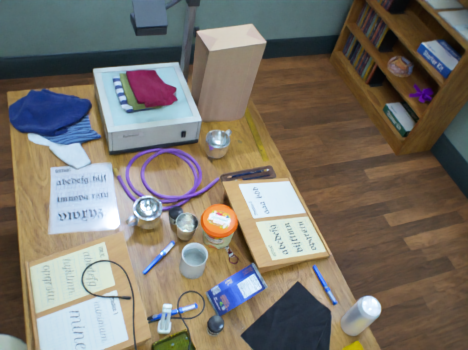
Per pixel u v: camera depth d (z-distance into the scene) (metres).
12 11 2.512
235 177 1.638
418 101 2.809
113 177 1.554
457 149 2.871
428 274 2.432
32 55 2.758
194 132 1.653
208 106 1.722
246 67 1.627
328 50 3.561
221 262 1.419
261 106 3.058
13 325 1.915
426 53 2.644
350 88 3.331
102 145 1.634
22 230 1.373
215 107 1.739
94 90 1.804
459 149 2.856
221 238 1.372
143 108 1.588
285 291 1.393
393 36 3.044
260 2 3.014
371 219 2.604
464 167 2.821
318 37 3.428
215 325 1.241
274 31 3.250
